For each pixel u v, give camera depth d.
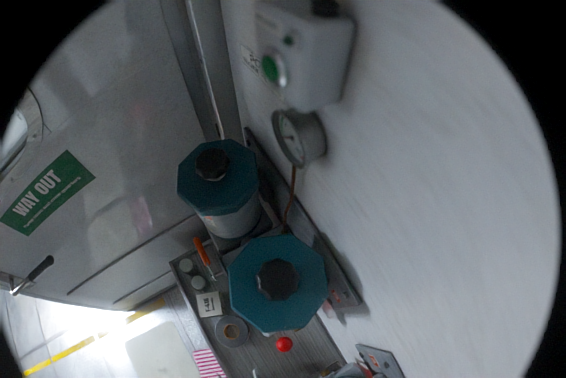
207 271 0.997
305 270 0.372
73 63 0.245
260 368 0.879
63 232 0.569
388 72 0.126
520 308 0.098
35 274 0.511
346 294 0.414
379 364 0.426
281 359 0.889
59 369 1.295
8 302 1.442
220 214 0.428
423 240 0.184
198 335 1.432
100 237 0.709
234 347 0.858
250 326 0.930
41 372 1.260
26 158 0.309
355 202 0.266
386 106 0.148
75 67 0.255
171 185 0.719
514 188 0.083
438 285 0.186
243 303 0.359
